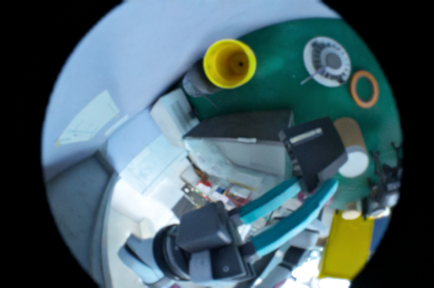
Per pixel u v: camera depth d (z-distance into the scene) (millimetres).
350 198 201
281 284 107
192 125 469
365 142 101
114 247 780
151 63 125
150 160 695
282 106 234
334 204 284
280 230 57
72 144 73
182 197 3591
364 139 102
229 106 341
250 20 82
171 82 348
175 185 3477
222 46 141
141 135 538
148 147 672
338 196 250
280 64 160
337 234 610
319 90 142
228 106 344
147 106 499
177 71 258
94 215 116
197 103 421
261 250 51
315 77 128
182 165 3621
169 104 370
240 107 319
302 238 208
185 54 166
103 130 223
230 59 201
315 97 160
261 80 217
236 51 170
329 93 128
